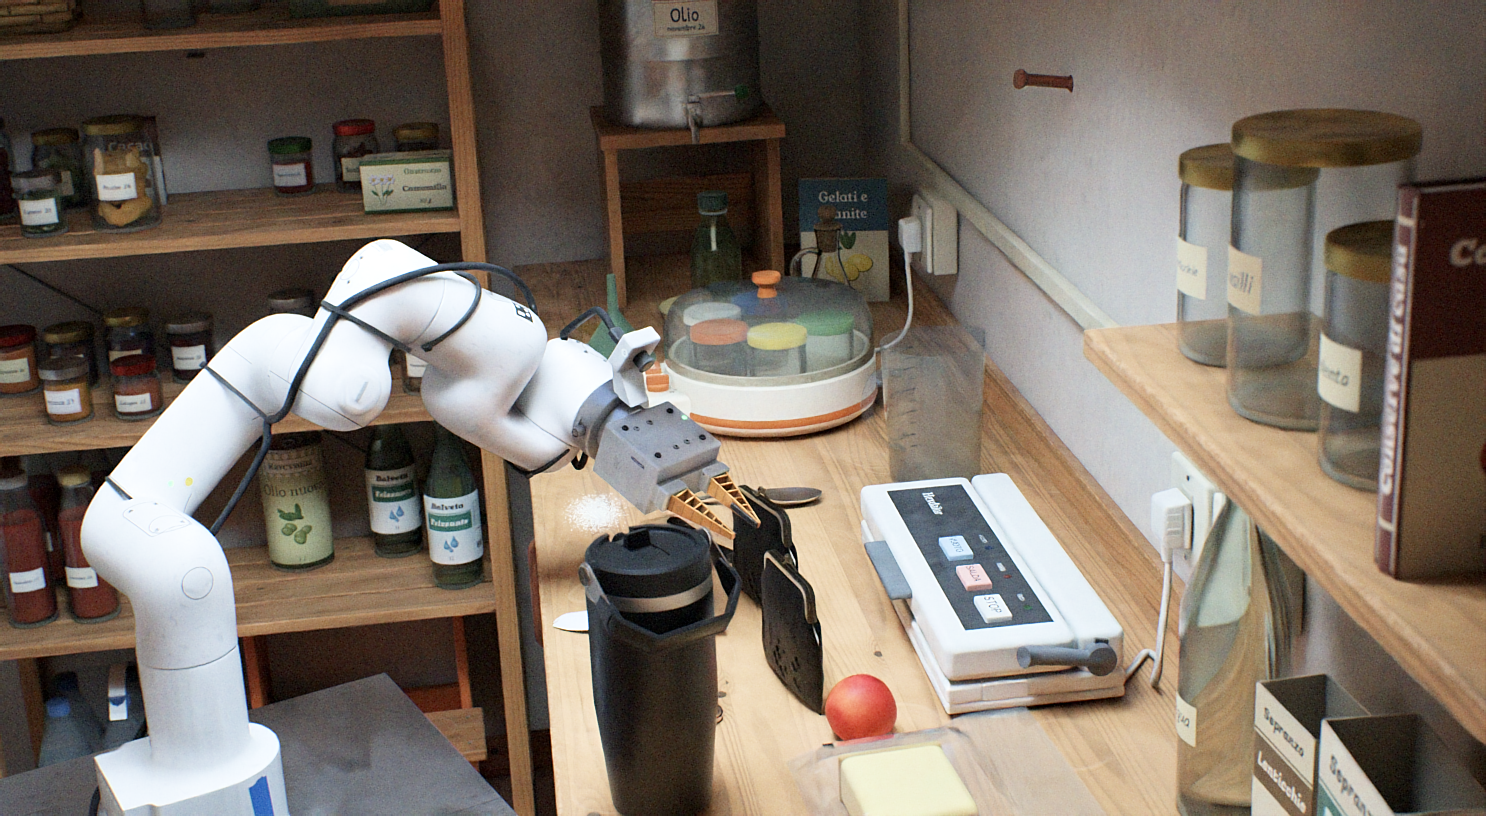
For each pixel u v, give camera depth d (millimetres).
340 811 1689
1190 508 1554
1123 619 1751
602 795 1500
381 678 1929
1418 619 913
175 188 2965
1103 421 1923
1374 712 1352
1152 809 1444
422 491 3164
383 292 1611
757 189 2902
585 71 2991
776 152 2759
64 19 2652
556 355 1773
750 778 1514
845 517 2010
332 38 2620
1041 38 2030
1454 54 1163
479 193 2708
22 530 2838
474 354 1681
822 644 1590
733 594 1414
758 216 2916
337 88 2951
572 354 1772
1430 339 919
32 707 3152
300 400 1615
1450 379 927
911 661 1691
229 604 1588
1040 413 2156
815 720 1598
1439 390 928
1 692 3175
